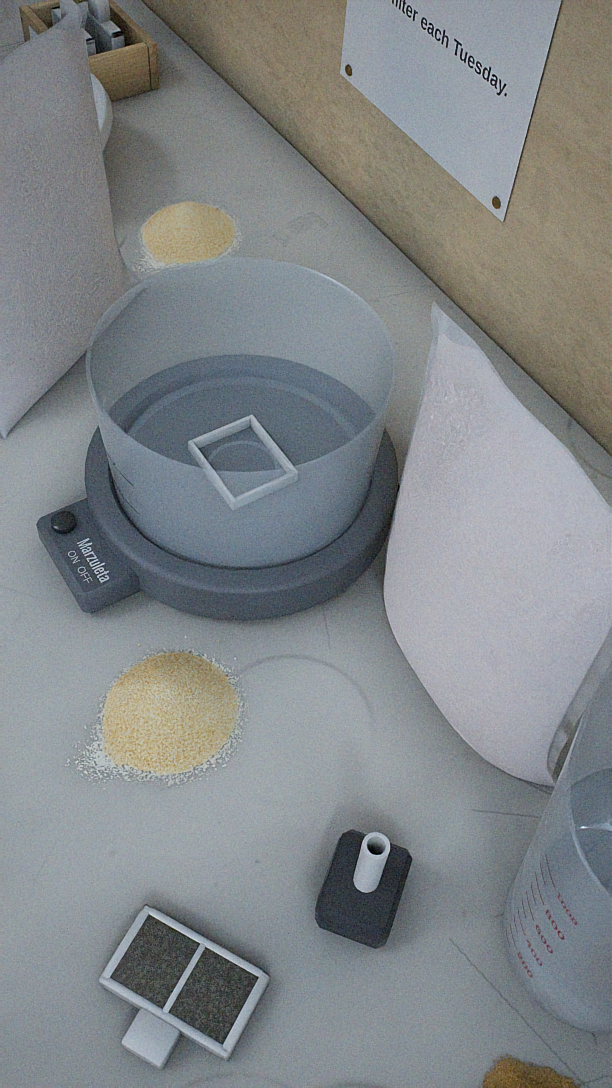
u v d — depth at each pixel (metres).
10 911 0.523
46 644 0.615
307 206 0.879
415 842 0.554
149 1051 0.477
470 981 0.513
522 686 0.504
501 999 0.509
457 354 0.476
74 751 0.576
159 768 0.570
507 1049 0.496
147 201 0.873
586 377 0.720
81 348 0.746
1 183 0.600
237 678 0.607
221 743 0.581
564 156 0.650
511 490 0.453
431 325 0.798
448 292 0.821
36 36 0.955
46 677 0.602
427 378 0.764
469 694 0.547
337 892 0.510
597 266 0.665
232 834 0.552
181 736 0.572
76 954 0.512
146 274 0.817
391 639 0.629
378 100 0.793
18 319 0.668
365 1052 0.492
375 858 0.473
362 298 0.813
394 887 0.513
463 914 0.533
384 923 0.503
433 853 0.551
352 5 0.771
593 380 0.715
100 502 0.632
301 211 0.875
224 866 0.542
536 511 0.443
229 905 0.530
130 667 0.609
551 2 0.604
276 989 0.507
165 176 0.895
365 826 0.558
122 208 0.866
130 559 0.613
